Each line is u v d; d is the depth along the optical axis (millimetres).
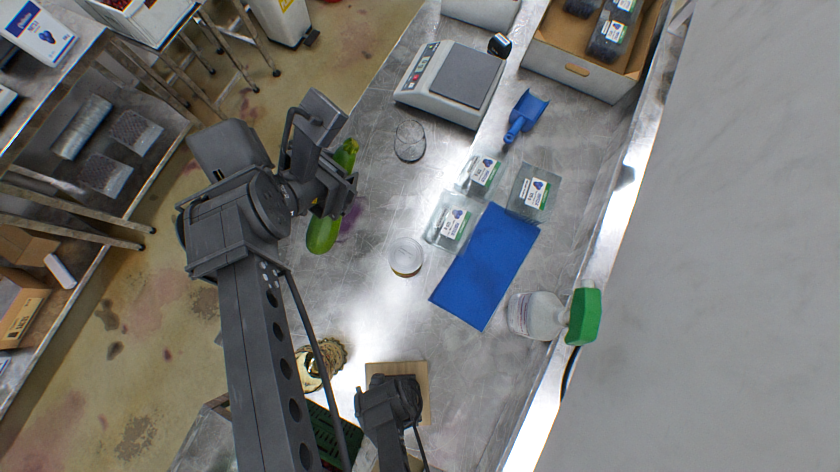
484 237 669
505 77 758
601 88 711
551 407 600
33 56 934
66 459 1336
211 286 1509
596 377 454
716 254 347
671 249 425
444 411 600
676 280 390
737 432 243
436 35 786
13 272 1241
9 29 790
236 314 181
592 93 736
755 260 297
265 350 167
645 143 720
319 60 1784
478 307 638
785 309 251
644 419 338
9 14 778
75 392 1400
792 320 242
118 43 1254
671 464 283
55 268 1277
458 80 657
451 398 605
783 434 213
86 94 1453
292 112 224
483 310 638
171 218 1584
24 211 1424
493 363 618
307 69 1771
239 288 189
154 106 1480
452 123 729
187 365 1430
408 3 1875
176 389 1406
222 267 199
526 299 543
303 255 665
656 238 469
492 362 619
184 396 1400
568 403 488
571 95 747
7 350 1231
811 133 295
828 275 231
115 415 1379
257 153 269
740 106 411
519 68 764
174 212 1591
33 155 1364
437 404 603
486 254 662
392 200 690
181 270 1526
